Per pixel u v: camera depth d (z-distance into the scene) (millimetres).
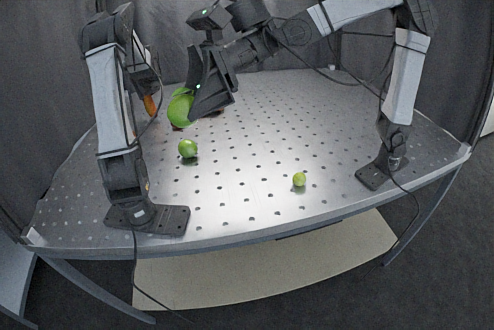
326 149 547
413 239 1114
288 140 595
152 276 902
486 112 359
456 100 512
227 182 470
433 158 471
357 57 1101
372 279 970
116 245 335
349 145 555
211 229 369
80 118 741
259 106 807
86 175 521
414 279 875
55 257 348
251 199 424
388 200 450
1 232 933
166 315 902
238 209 405
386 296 852
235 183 466
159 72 596
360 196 400
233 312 932
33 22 347
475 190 1281
